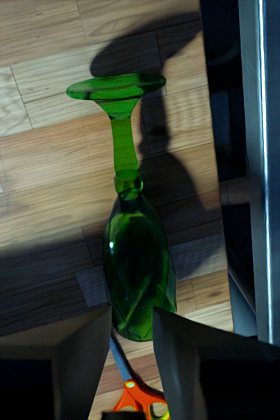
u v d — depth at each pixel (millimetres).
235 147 996
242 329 842
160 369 138
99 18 233
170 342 120
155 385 421
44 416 89
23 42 232
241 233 1482
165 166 290
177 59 253
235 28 871
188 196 307
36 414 88
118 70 250
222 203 1398
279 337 432
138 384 410
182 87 263
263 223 353
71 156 274
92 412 426
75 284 332
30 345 91
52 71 243
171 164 290
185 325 118
